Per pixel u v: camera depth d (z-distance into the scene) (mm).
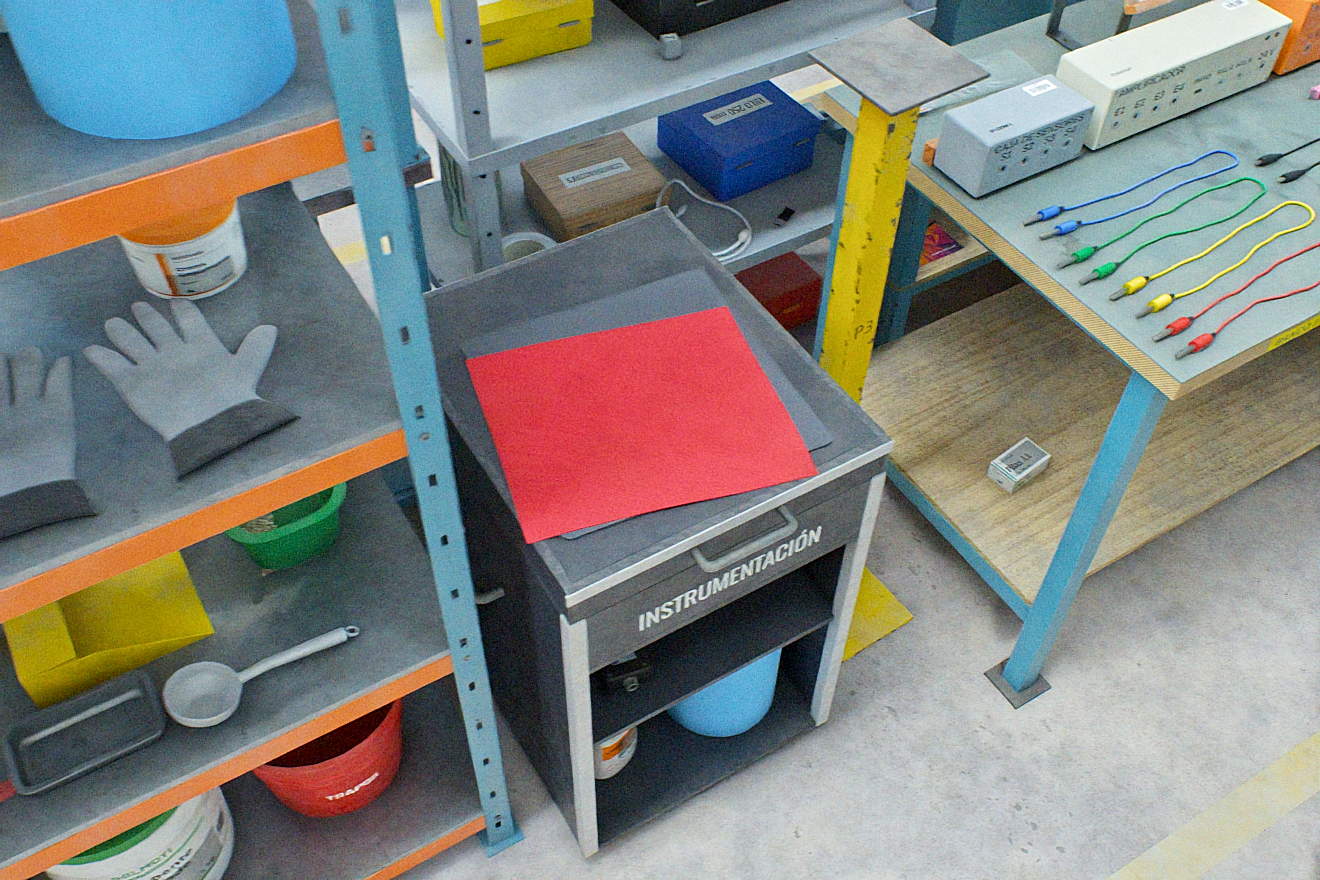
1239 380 2256
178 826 1532
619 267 1665
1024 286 2421
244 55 860
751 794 1927
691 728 1936
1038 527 2021
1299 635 2139
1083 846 1879
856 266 1600
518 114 1693
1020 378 2251
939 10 2085
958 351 2295
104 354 1192
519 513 1378
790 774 1950
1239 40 1727
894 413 2187
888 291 2460
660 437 1454
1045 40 1919
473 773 1814
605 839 1821
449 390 1506
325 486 1152
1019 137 1597
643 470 1419
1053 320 2356
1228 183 1673
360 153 928
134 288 1264
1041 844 1880
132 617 1467
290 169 909
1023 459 2074
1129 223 1617
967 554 2026
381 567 1523
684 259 1678
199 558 1528
